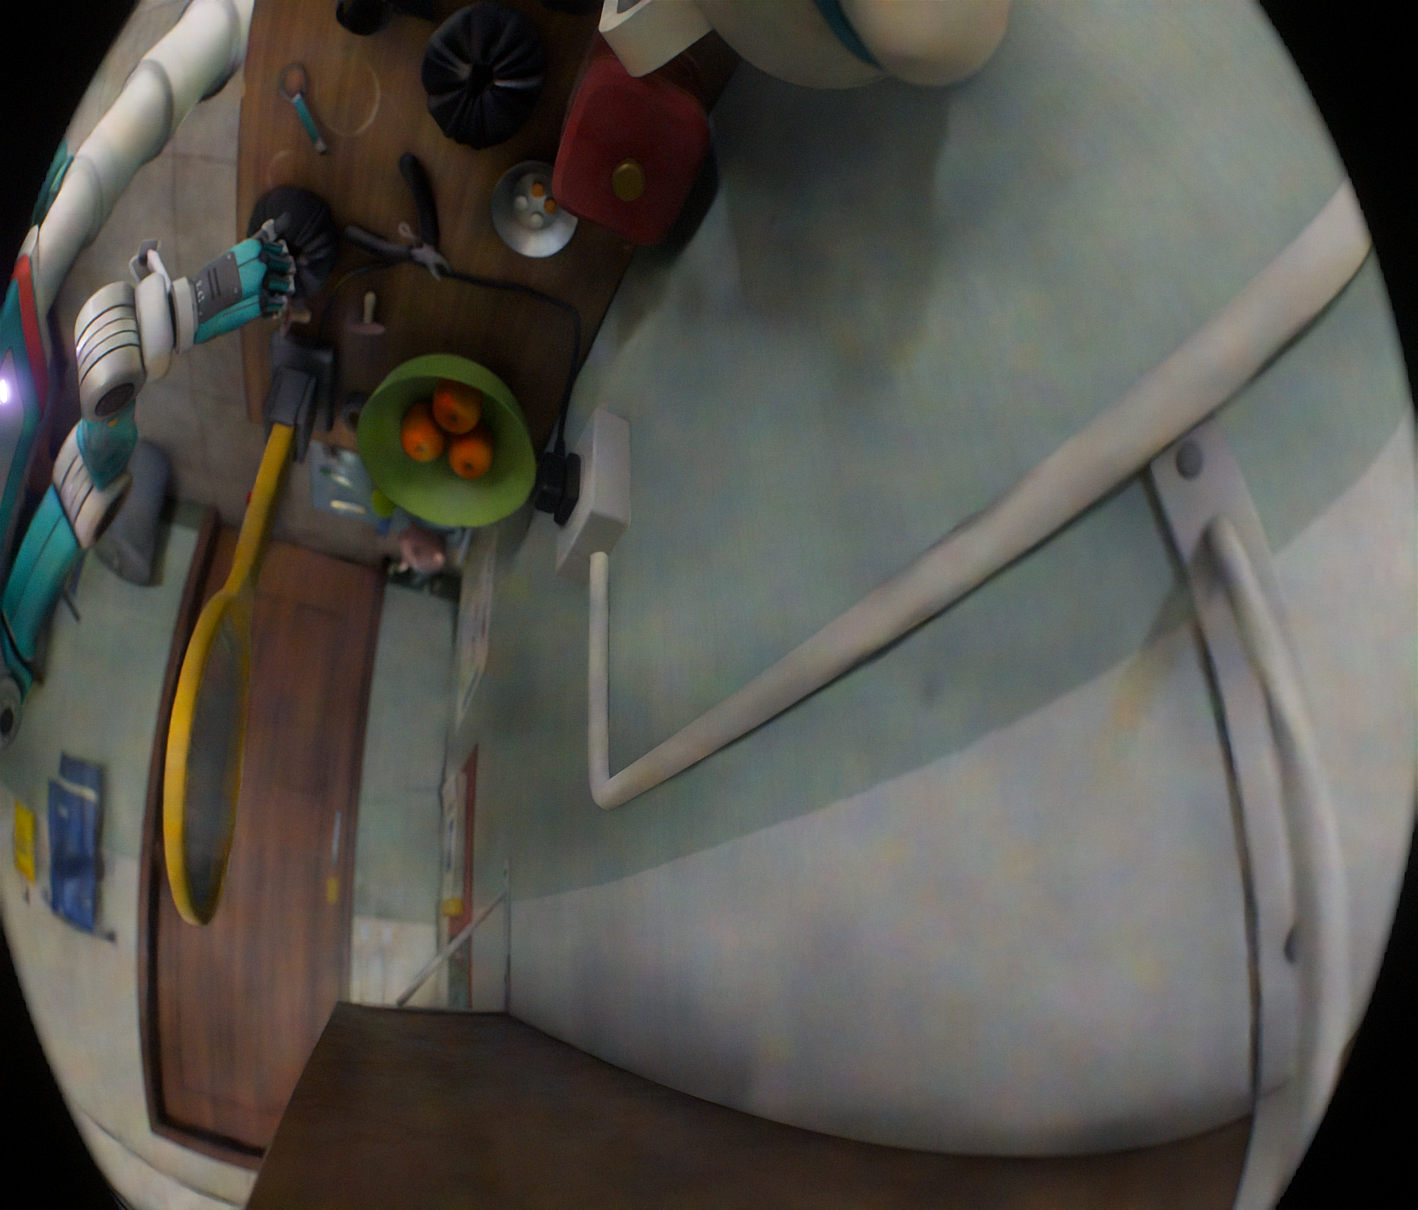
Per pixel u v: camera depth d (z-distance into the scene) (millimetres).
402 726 2065
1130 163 115
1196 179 95
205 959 1350
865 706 195
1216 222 91
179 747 302
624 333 507
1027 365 151
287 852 1702
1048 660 136
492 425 669
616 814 363
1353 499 58
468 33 304
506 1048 352
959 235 179
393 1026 381
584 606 480
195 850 331
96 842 1110
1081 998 109
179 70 284
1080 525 132
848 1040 173
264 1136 1239
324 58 300
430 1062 282
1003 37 158
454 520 704
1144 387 104
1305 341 69
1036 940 124
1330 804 59
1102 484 117
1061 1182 85
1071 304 137
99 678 1280
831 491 227
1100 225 127
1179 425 99
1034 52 145
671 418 379
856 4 93
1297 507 75
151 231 858
